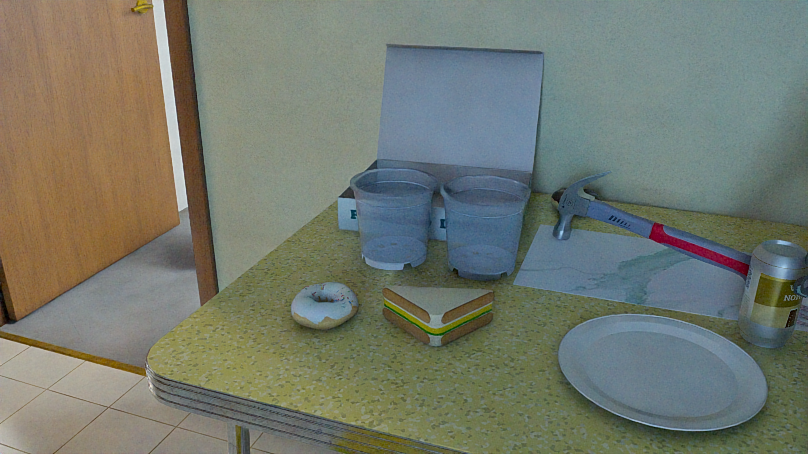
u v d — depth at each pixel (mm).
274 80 1470
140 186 2800
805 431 689
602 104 1257
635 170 1280
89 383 2001
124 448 1747
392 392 753
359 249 1095
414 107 1318
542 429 696
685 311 915
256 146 1548
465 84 1293
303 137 1498
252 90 1498
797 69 1125
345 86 1419
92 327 2290
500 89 1277
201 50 1504
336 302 877
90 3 2407
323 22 1383
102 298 2475
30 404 1905
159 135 2867
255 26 1438
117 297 2482
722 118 1194
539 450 668
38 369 2062
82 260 2550
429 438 684
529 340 851
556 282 991
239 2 1429
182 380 771
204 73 1523
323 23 1384
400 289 877
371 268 1033
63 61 2333
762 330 823
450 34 1304
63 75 2342
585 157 1304
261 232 1633
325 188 1527
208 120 1566
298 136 1501
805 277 751
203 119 1570
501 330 872
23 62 2179
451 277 1007
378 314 908
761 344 834
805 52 1111
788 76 1133
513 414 719
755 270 814
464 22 1287
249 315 904
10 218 2218
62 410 1884
